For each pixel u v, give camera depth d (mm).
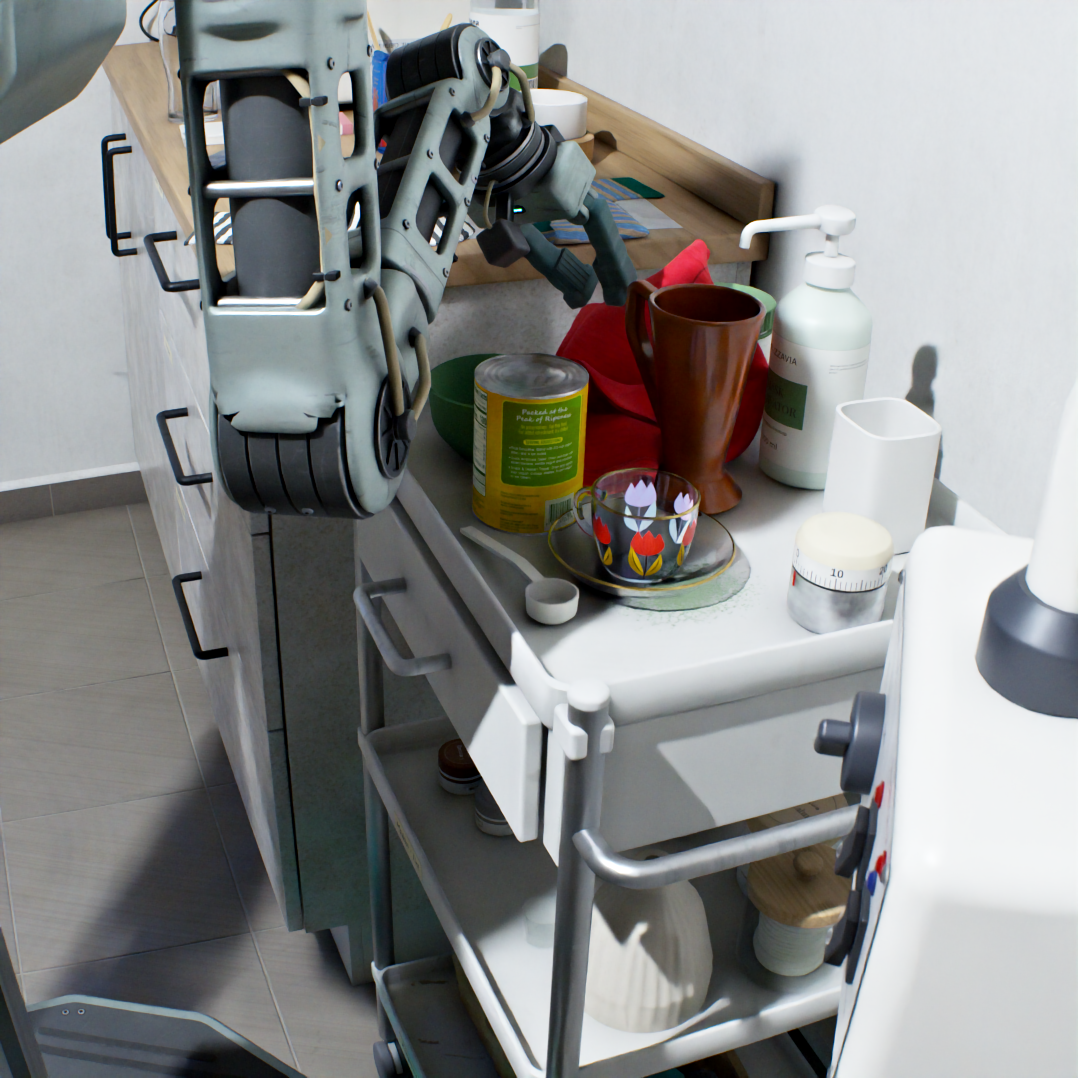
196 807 1901
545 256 1043
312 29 594
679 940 972
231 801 1918
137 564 2461
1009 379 1042
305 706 1409
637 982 976
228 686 1671
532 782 826
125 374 2537
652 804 834
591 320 1109
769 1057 1355
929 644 445
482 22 1600
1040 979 362
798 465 1028
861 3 1128
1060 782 380
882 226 1166
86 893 1734
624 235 1282
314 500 697
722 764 840
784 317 993
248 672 1469
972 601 465
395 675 1432
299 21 591
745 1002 1026
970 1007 372
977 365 1077
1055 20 910
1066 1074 377
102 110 2289
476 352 1295
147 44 2230
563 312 1309
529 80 1642
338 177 631
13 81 548
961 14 1008
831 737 497
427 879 1109
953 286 1089
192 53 606
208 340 670
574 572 883
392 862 1551
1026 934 355
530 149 936
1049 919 351
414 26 1697
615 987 983
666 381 963
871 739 494
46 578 2406
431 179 830
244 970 1640
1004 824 364
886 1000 379
